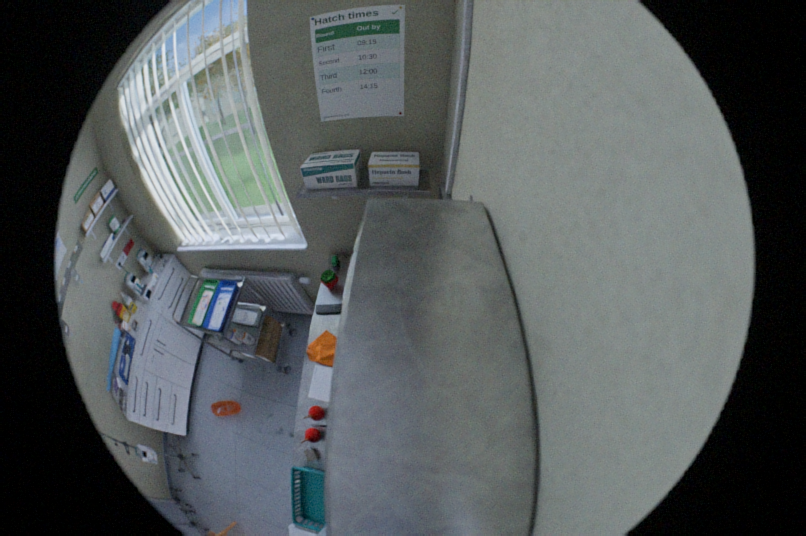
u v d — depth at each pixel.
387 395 0.174
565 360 0.138
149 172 0.651
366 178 0.783
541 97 0.150
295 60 0.455
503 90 0.226
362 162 0.806
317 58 0.464
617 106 0.066
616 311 0.092
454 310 0.228
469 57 0.329
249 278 1.354
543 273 0.187
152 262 1.107
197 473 0.640
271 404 1.379
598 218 0.111
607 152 0.090
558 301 0.160
